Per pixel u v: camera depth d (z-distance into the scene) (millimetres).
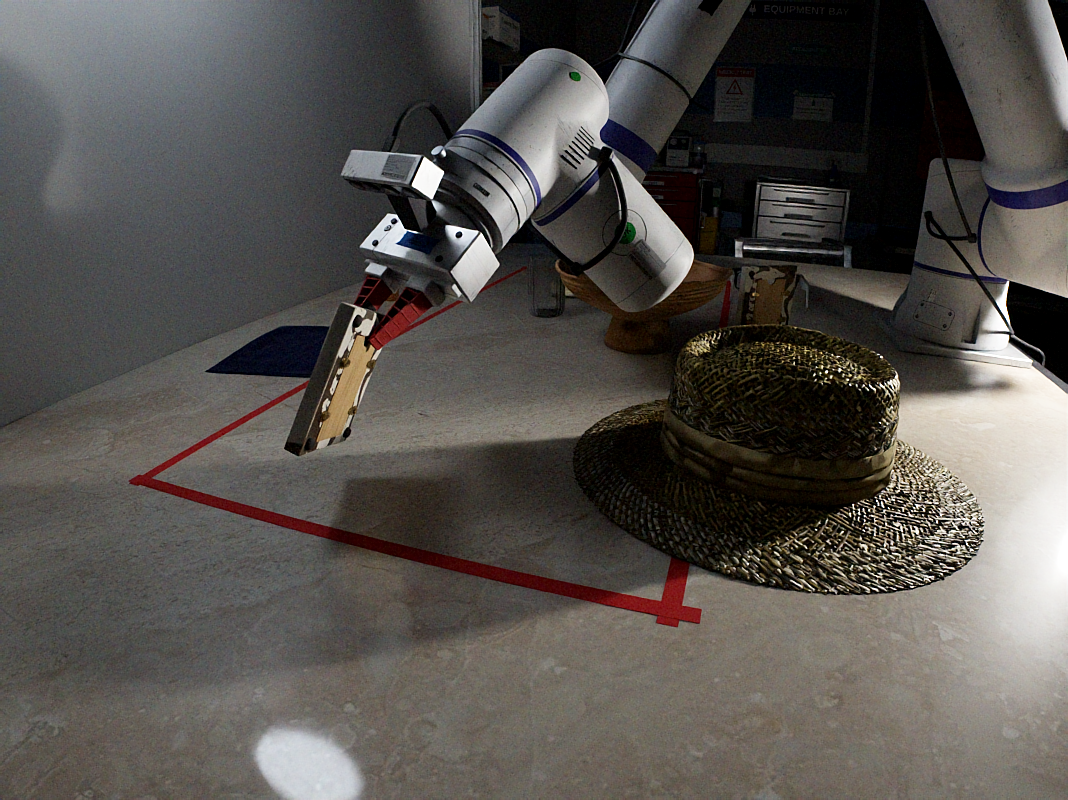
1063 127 548
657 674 315
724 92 4351
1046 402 675
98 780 236
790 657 322
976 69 560
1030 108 548
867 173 4217
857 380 443
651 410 631
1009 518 439
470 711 293
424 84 1427
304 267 1118
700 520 437
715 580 388
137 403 667
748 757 263
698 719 286
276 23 920
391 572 396
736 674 313
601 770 261
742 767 259
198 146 826
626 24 4388
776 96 4235
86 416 631
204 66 801
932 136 3905
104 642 320
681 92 629
